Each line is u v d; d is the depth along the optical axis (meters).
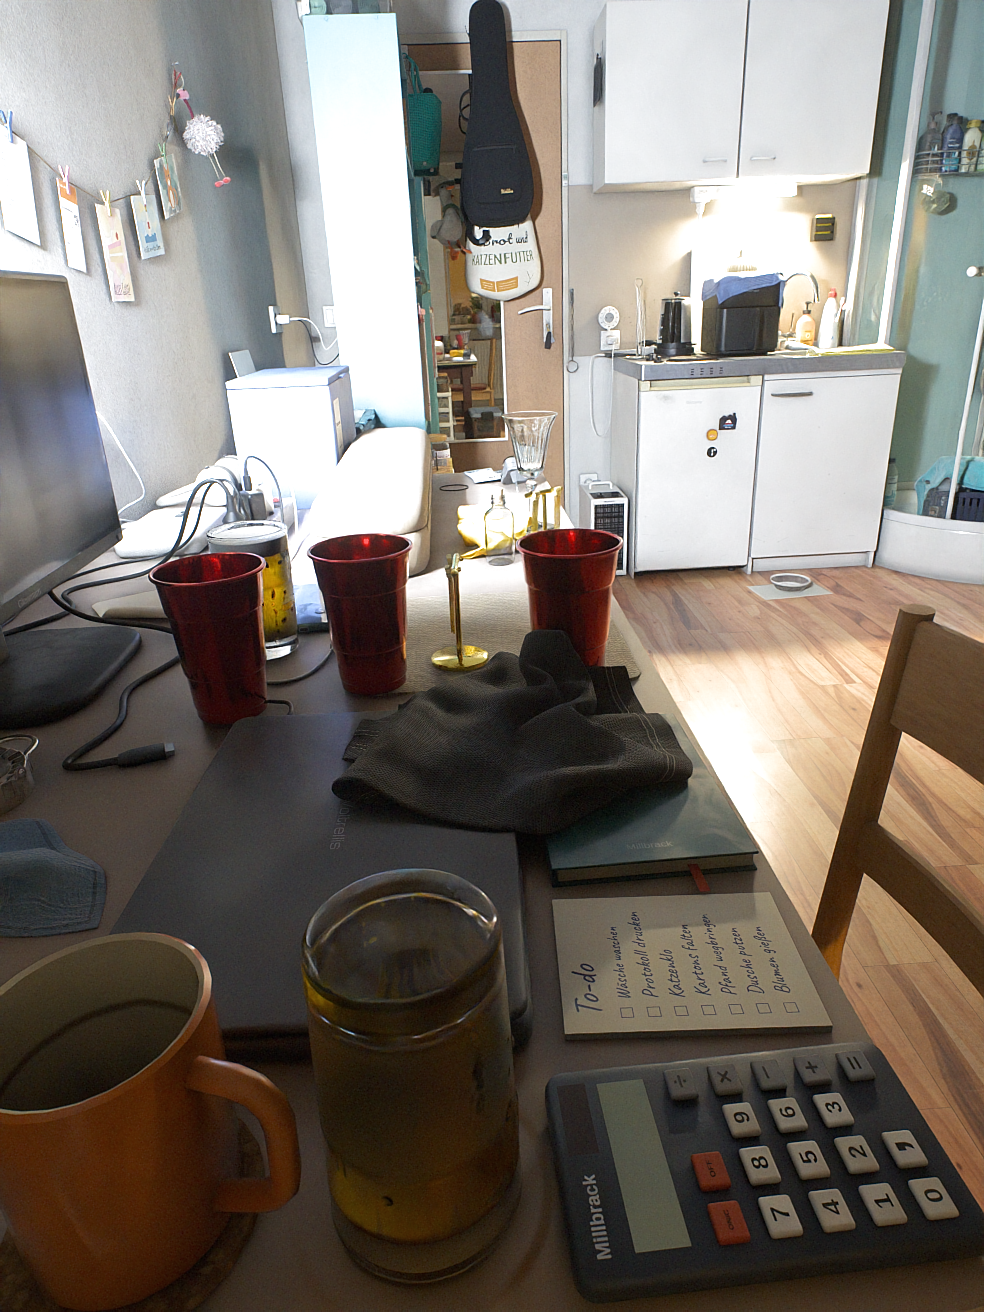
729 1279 0.287
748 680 2.482
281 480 1.462
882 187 3.389
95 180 1.408
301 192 3.314
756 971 0.421
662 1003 0.404
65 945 0.465
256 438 1.433
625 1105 0.344
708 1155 0.320
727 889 0.486
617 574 3.458
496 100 3.055
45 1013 0.313
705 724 2.235
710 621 2.947
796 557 3.450
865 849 0.705
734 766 2.030
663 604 3.131
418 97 3.053
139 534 1.215
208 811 0.540
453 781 0.549
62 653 0.836
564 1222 0.310
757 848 0.521
